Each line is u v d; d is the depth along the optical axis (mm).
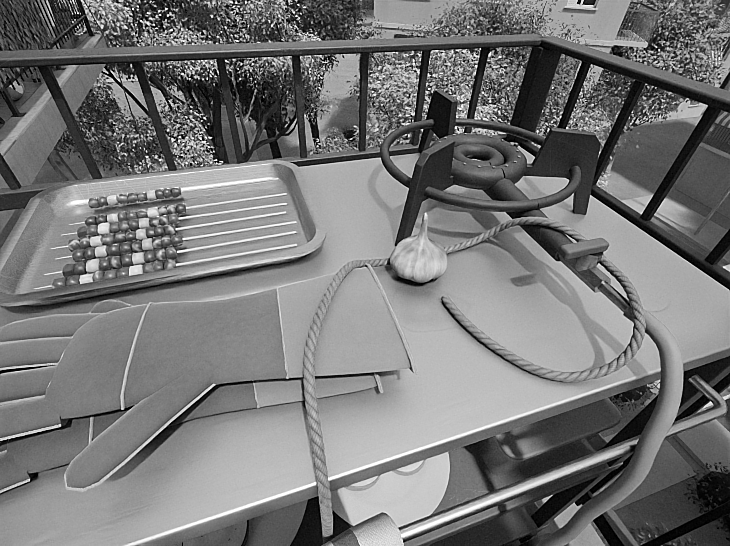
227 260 377
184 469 255
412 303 376
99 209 477
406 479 549
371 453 267
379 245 444
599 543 930
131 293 374
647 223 580
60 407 246
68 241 427
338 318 309
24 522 230
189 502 240
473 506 285
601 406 537
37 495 241
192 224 459
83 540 224
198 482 249
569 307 379
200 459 260
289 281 394
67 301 361
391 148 751
